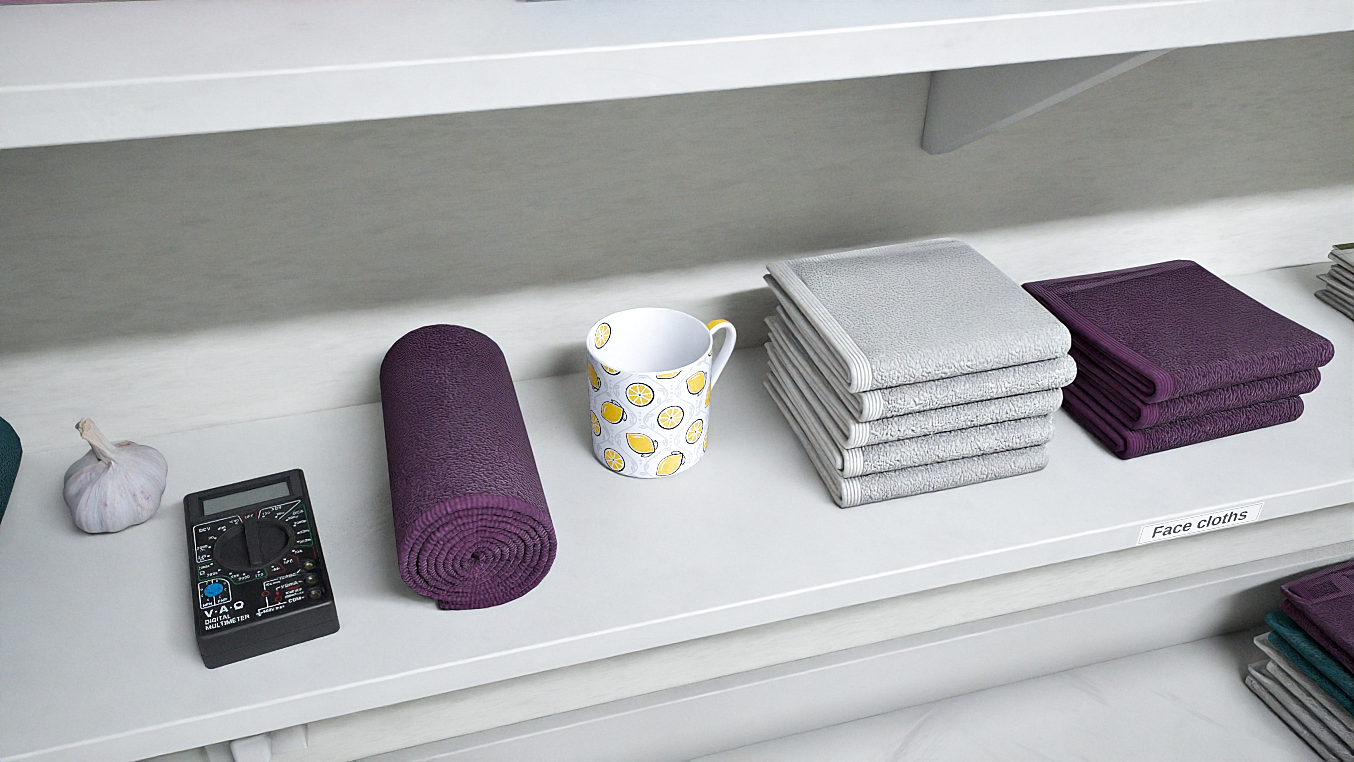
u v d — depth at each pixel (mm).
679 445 696
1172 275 813
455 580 586
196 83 390
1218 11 495
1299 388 745
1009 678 1151
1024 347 652
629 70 432
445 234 728
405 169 696
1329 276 902
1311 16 511
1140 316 763
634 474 704
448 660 579
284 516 638
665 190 756
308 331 737
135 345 709
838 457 669
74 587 623
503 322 776
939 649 1091
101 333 698
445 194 713
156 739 547
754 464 722
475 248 739
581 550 651
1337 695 1047
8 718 547
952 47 467
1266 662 1159
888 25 454
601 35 437
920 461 677
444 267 740
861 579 635
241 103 398
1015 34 472
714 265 800
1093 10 477
